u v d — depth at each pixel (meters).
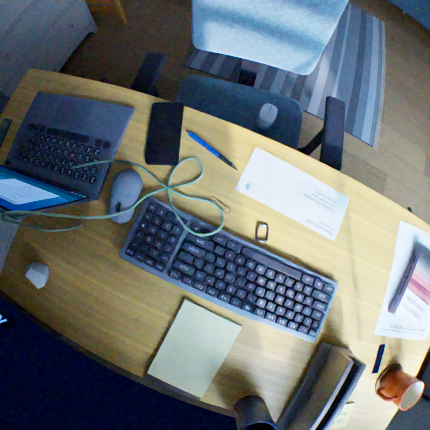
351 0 1.473
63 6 0.974
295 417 0.403
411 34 1.453
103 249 0.471
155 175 0.489
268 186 0.486
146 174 0.489
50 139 0.487
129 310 0.457
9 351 0.203
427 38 1.466
